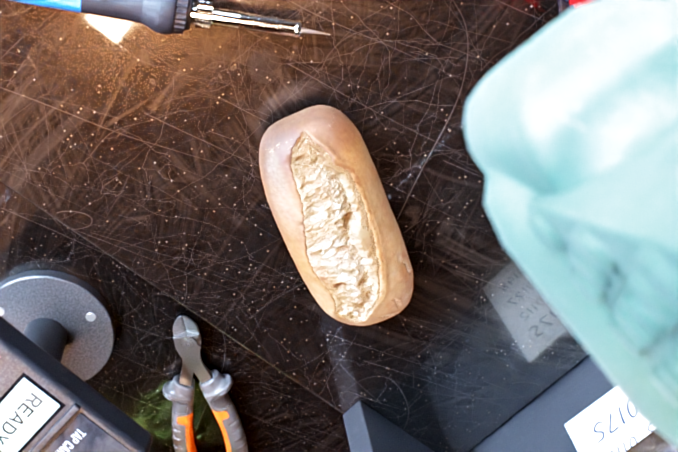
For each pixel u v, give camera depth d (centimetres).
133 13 43.0
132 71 46.7
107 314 69.2
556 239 5.0
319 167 44.6
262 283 53.0
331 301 48.5
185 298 53.4
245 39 46.0
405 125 48.4
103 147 48.7
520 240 5.5
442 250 52.1
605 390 53.2
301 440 77.0
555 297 5.5
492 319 54.4
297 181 44.7
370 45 46.3
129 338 71.7
